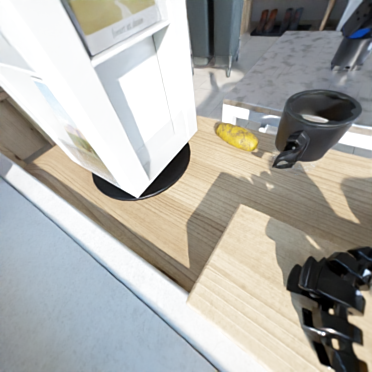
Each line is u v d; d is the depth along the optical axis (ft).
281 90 1.354
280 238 0.631
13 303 0.771
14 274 0.844
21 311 0.749
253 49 8.436
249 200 0.991
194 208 1.007
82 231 0.929
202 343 0.613
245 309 0.528
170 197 1.072
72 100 0.512
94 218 1.055
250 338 0.490
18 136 5.423
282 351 0.469
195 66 8.202
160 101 0.955
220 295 0.556
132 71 0.749
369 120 1.049
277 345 0.476
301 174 1.045
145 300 0.712
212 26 6.680
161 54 0.804
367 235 0.813
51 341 0.676
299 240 0.619
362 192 0.933
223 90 6.641
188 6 6.016
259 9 9.500
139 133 0.919
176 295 0.705
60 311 0.728
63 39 0.442
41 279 0.813
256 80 1.489
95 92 0.550
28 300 0.769
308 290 0.452
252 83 1.470
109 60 0.655
